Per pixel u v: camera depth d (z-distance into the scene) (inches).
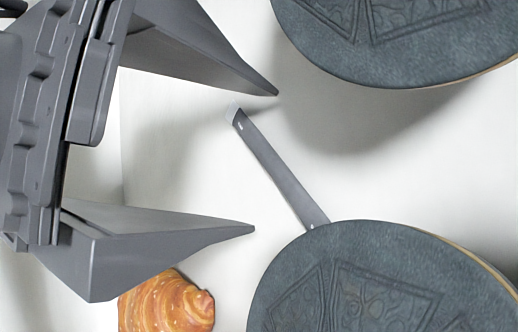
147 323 9.43
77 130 3.78
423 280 2.50
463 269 2.24
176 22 4.52
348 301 2.99
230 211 8.86
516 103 3.50
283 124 7.14
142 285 9.99
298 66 6.73
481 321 2.07
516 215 3.55
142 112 14.62
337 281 3.17
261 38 7.68
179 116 11.37
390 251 2.77
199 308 9.22
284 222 7.17
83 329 15.01
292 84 6.89
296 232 6.88
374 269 2.87
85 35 3.85
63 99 3.54
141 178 14.76
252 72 5.84
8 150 3.77
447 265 2.35
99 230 4.51
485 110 3.87
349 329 2.89
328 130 6.15
